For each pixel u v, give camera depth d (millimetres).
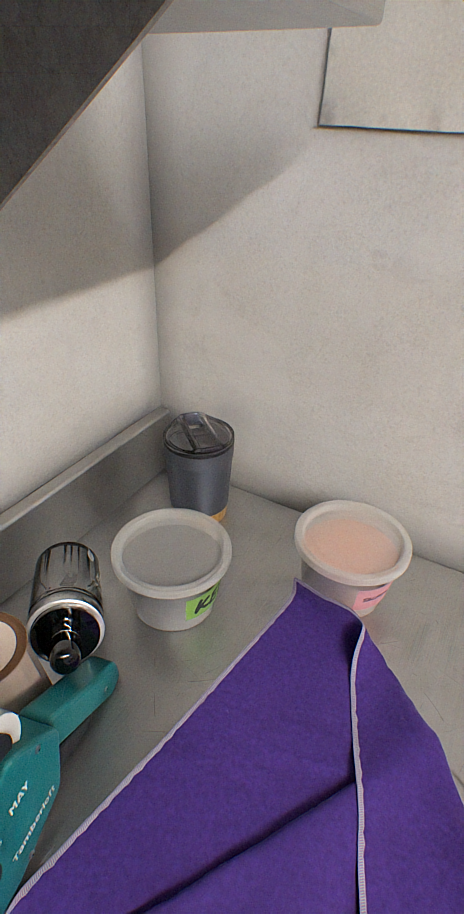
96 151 483
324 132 448
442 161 415
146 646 496
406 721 427
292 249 515
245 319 584
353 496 634
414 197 438
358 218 469
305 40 421
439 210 433
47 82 225
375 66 403
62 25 208
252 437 669
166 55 482
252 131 477
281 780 398
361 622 491
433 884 346
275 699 454
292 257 519
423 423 539
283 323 563
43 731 330
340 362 552
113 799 384
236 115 477
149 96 510
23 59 225
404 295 483
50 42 215
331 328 537
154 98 508
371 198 455
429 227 444
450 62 380
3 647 393
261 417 645
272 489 698
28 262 457
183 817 375
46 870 347
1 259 433
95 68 210
